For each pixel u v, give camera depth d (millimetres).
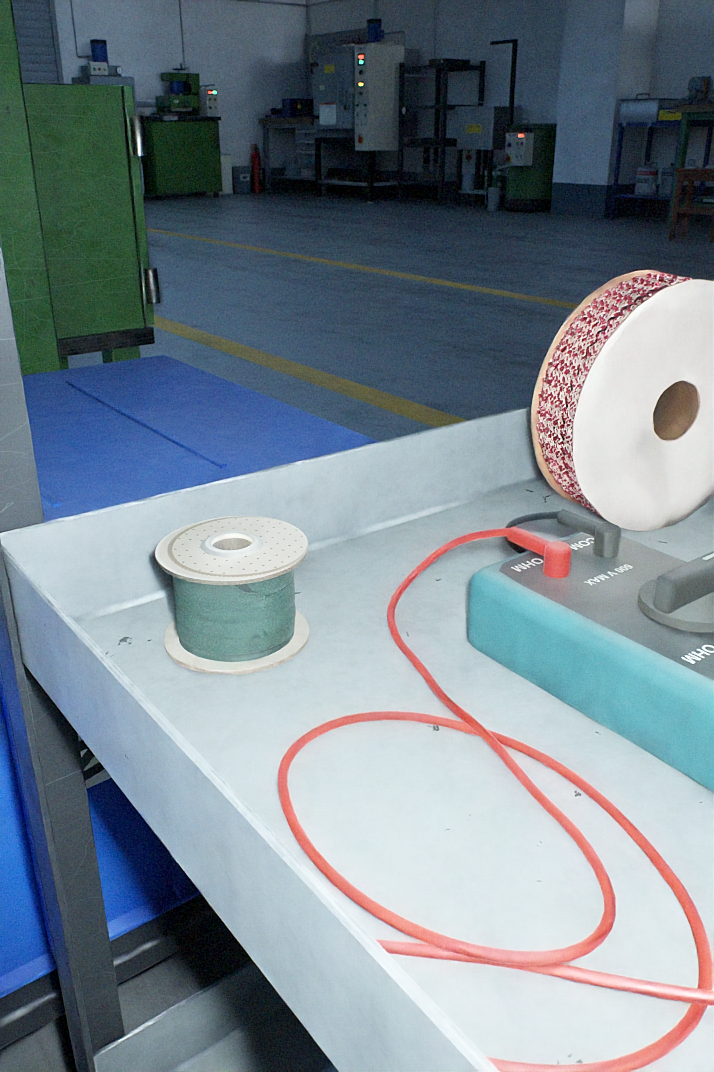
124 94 975
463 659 392
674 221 6110
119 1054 534
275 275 4639
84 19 9349
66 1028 742
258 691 370
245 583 362
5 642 390
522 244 5895
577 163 7732
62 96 938
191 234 6508
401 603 439
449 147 9452
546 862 283
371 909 261
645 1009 235
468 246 5796
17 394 377
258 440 696
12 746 561
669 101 7016
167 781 273
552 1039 228
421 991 182
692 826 298
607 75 7294
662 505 515
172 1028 555
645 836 293
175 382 858
